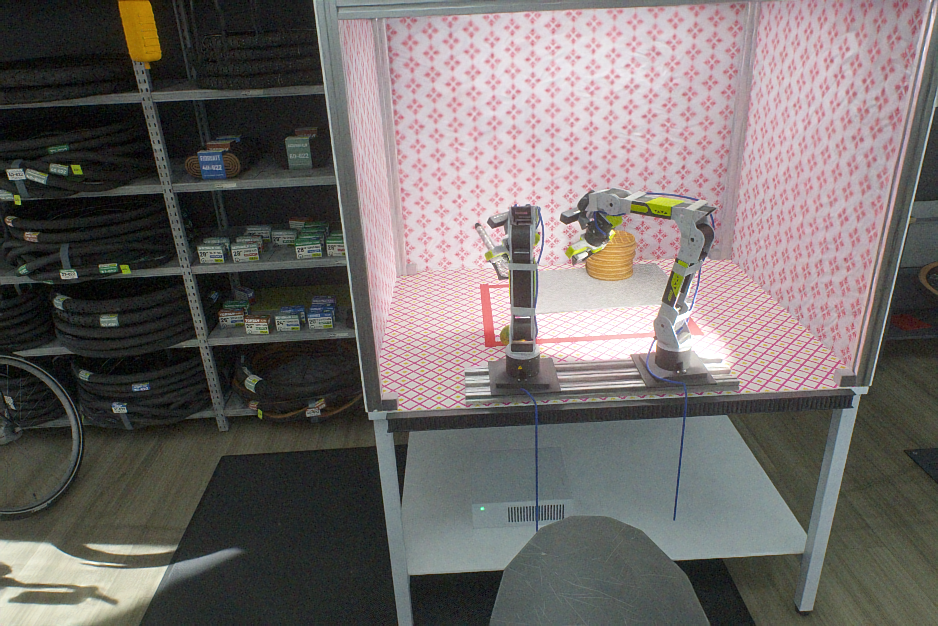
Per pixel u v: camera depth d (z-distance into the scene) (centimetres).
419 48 240.2
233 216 345.5
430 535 224.9
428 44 239.8
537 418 178.9
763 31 233.6
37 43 308.2
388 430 179.4
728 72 247.2
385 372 199.3
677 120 253.6
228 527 265.2
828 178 196.8
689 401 179.1
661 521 226.6
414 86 245.4
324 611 226.2
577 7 141.1
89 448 319.4
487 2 141.0
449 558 215.2
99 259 306.3
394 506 194.3
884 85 168.9
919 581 228.7
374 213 213.0
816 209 204.4
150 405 306.8
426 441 273.7
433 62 242.3
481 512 224.0
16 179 254.4
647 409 179.3
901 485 273.1
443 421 178.6
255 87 256.1
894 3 163.5
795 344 205.1
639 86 248.1
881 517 257.0
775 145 228.9
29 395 287.2
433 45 240.0
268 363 354.4
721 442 265.3
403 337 220.0
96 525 270.3
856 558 239.0
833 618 216.6
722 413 180.5
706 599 224.5
